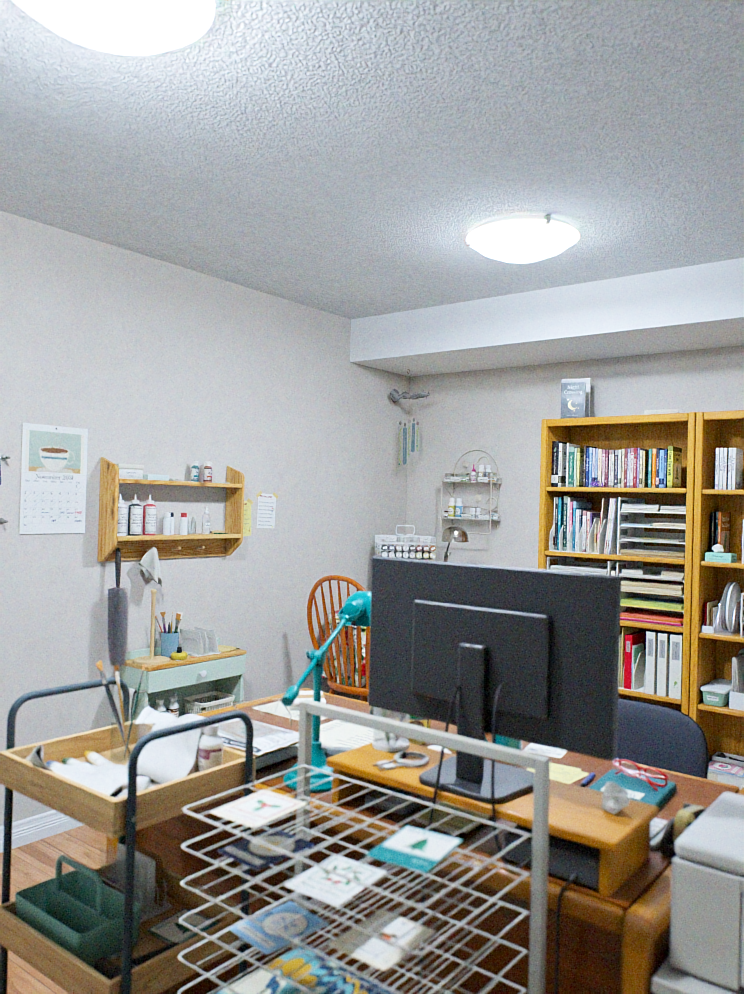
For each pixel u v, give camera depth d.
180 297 3.647
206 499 3.786
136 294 3.461
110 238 3.273
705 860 1.198
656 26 1.739
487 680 1.499
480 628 1.511
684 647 3.667
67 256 3.202
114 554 3.379
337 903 1.158
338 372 4.531
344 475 4.587
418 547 4.571
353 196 2.752
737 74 1.920
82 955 1.550
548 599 1.441
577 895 1.288
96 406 3.315
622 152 2.357
